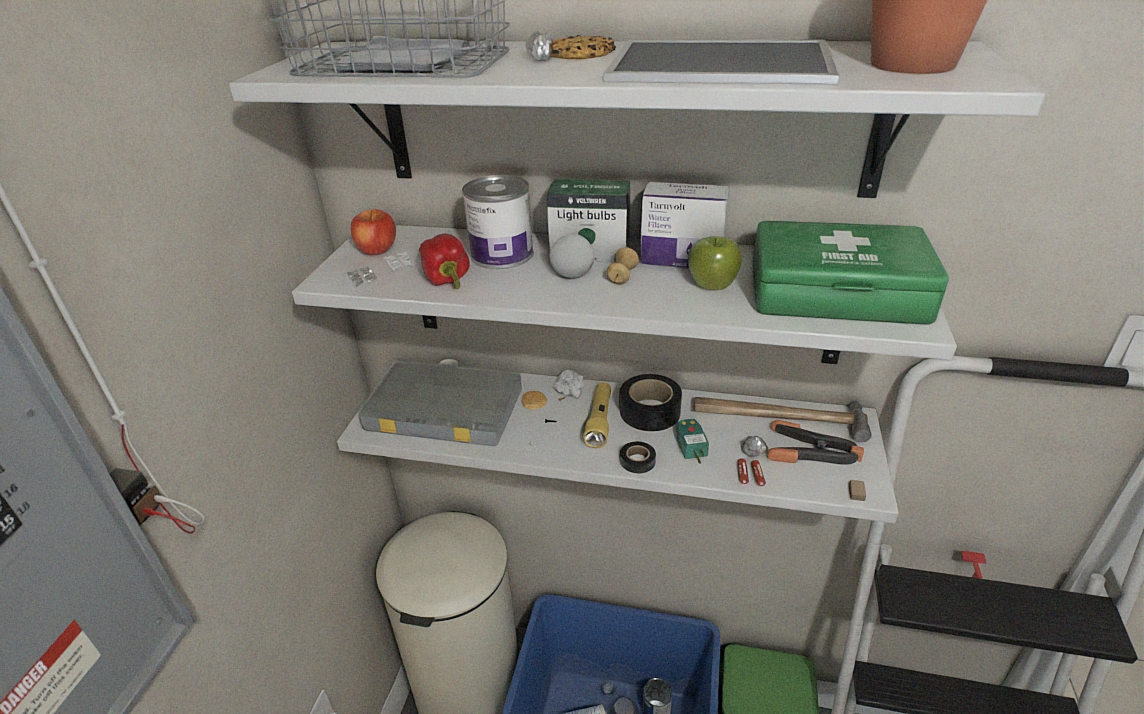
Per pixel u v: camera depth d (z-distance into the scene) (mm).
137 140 891
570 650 1943
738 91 799
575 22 1042
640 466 1193
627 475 1201
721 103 810
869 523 1492
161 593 899
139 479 872
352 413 1518
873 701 1414
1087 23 910
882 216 1111
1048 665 1606
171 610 920
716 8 992
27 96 745
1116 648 1231
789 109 798
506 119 1151
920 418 1313
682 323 994
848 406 1327
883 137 1040
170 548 1020
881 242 1008
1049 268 1102
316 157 1269
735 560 1650
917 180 1068
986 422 1287
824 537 1544
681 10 1003
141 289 922
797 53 894
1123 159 992
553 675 1993
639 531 1664
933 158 1045
